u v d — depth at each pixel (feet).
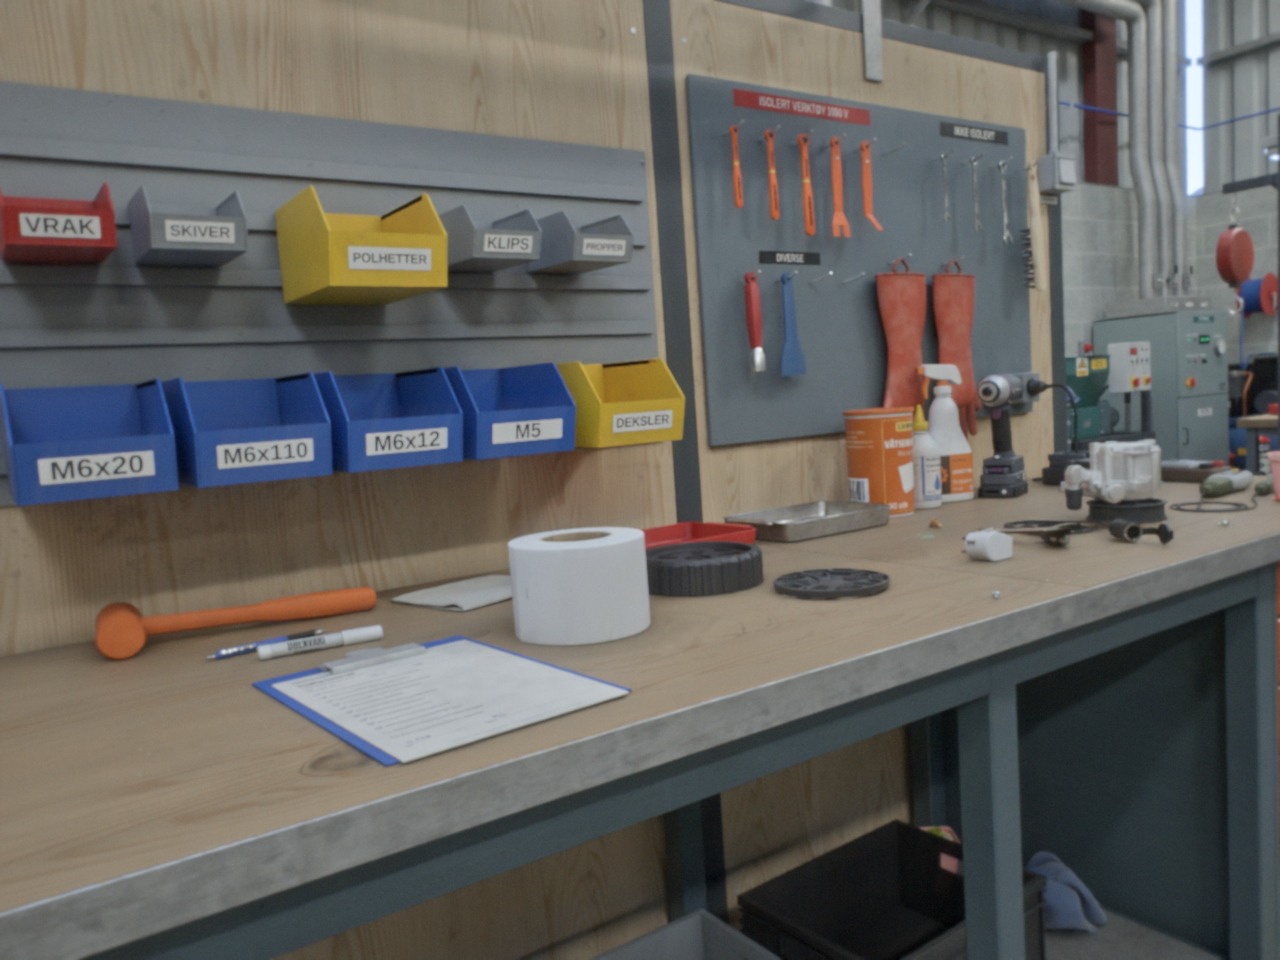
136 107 4.020
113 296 4.000
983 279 7.186
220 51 4.212
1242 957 5.136
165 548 4.167
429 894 2.398
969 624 3.317
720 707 2.698
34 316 3.848
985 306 7.213
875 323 6.549
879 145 6.499
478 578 4.704
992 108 7.236
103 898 1.848
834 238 6.297
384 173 4.592
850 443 6.059
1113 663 5.713
